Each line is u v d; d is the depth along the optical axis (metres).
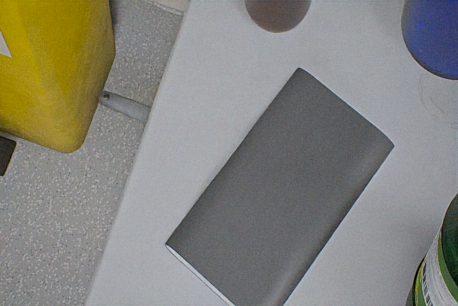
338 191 0.645
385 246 0.645
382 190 0.658
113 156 1.641
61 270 1.577
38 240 1.593
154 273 0.640
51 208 1.611
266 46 0.694
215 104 0.679
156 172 0.663
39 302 1.560
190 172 0.663
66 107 1.502
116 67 1.695
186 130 0.673
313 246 0.634
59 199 1.616
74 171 1.632
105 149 1.645
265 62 0.690
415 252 0.643
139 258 0.643
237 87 0.684
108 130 1.656
